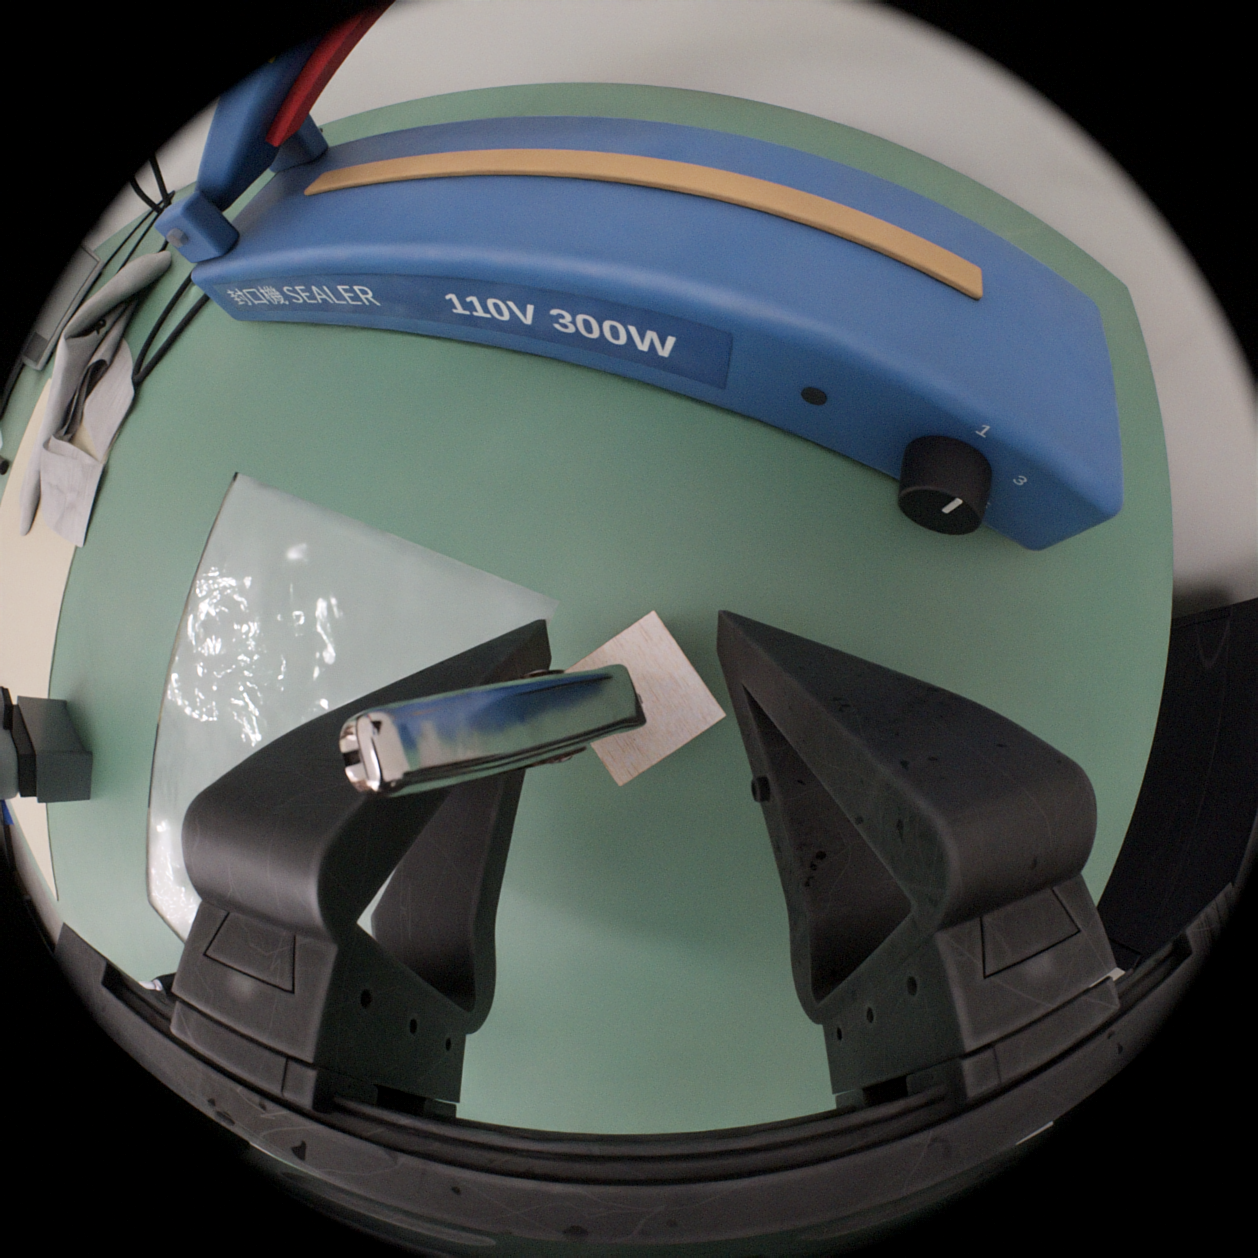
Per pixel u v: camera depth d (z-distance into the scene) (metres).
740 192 0.086
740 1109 0.105
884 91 0.126
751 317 0.087
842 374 0.091
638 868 0.120
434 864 0.069
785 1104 0.104
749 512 0.130
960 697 0.053
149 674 0.140
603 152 0.095
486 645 0.087
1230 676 0.206
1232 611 0.215
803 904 0.064
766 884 0.117
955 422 0.086
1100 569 0.119
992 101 0.092
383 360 0.146
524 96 0.174
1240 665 0.194
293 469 0.144
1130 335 0.129
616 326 0.105
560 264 0.091
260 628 0.137
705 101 0.162
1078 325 0.080
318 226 0.101
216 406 0.154
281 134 0.071
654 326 0.100
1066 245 0.138
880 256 0.085
